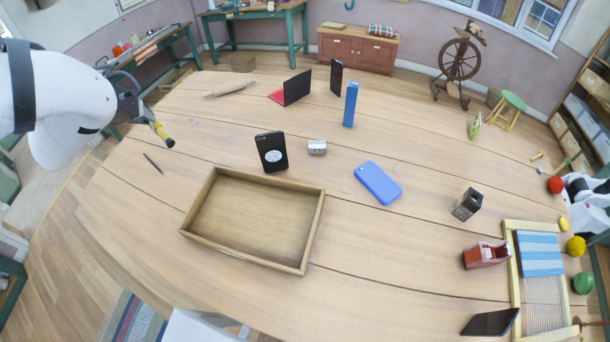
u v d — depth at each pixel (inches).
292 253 16.99
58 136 5.34
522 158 22.25
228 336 12.73
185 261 16.70
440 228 17.64
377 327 13.25
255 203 19.88
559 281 10.81
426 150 23.41
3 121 2.19
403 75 90.43
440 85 82.74
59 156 5.85
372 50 81.09
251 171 22.44
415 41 81.71
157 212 19.68
